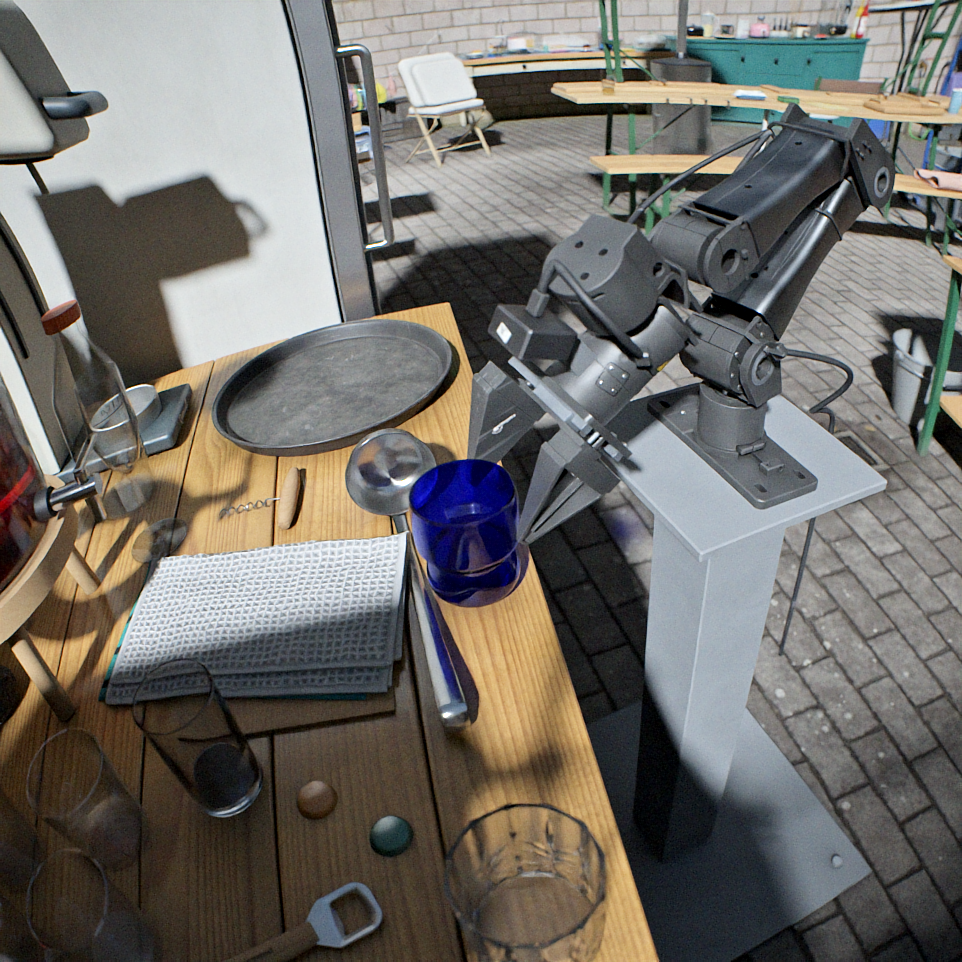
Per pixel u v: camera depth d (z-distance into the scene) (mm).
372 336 972
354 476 721
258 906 498
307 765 568
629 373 544
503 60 4440
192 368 989
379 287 2860
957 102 2715
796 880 1277
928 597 1679
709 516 677
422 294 2767
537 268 2869
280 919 494
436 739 578
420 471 739
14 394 698
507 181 3846
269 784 559
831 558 1764
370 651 611
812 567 1747
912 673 1547
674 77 3519
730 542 657
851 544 1792
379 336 970
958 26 5299
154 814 544
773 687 1545
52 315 578
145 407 824
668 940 1229
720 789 1206
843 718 1490
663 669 990
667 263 513
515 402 598
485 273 2863
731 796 1387
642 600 1708
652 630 973
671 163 2571
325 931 481
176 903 499
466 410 843
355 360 931
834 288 2762
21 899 493
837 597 1687
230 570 686
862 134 505
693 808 1207
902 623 1633
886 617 1645
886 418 2137
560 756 564
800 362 2339
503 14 4636
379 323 962
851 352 2398
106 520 778
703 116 3758
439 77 3826
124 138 725
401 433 679
